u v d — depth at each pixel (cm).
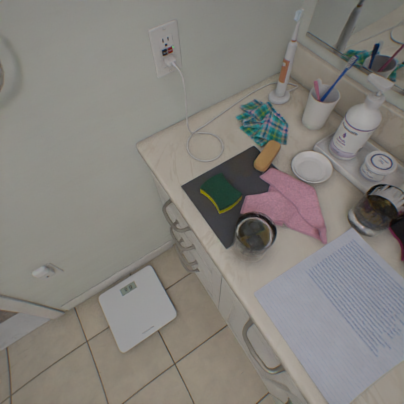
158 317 133.0
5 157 61.2
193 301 138.3
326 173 69.6
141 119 74.1
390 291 56.2
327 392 48.6
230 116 82.3
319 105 70.2
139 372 124.6
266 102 80.8
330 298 55.8
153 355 127.6
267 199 66.6
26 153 63.2
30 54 49.7
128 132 74.9
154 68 64.9
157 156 76.0
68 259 105.6
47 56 51.2
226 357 125.9
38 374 126.7
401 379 49.8
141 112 72.3
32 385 125.2
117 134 73.4
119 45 56.6
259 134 75.8
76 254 106.1
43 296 116.2
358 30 66.6
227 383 121.1
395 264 58.8
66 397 122.1
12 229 78.3
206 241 63.0
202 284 131.9
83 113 63.5
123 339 129.0
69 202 82.7
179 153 76.2
